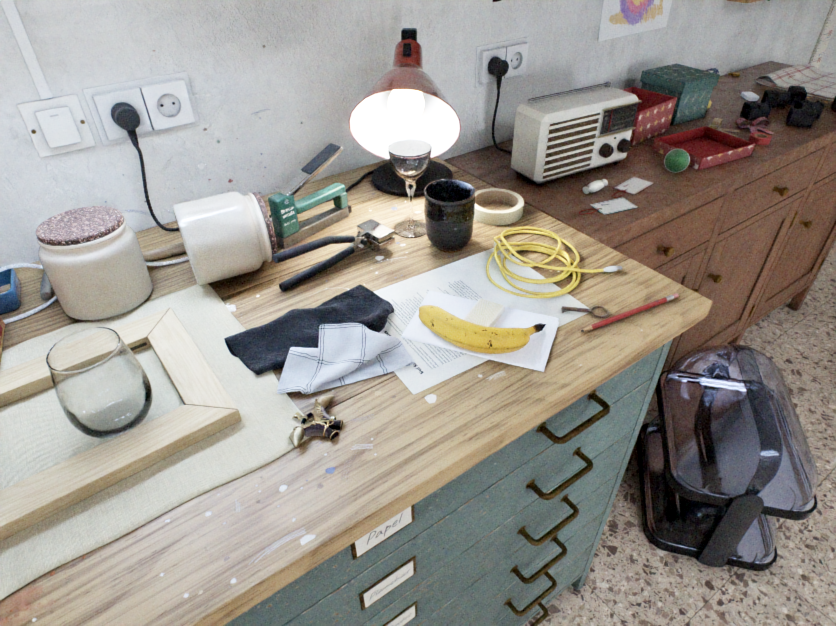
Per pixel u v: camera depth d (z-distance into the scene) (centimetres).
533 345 70.9
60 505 52.9
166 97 90.0
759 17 180.9
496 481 73.2
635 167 124.9
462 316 75.9
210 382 64.3
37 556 49.7
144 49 85.2
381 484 55.3
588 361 68.9
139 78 86.8
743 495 120.9
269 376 67.6
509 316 75.7
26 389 65.0
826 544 142.1
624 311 76.8
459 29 116.5
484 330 68.1
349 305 78.2
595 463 93.2
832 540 142.9
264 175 107.4
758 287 174.9
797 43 204.6
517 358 69.0
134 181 94.0
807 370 192.6
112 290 74.9
